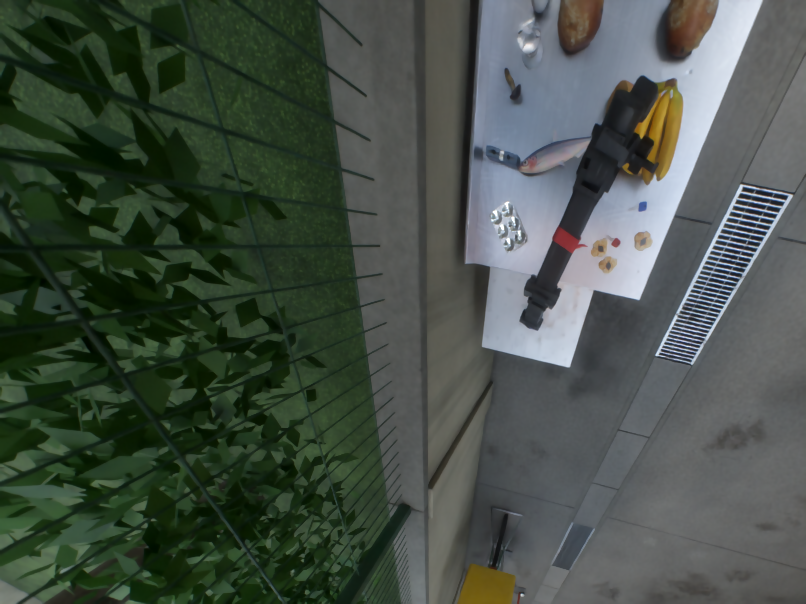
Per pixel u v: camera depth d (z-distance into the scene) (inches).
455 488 72.85
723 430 79.86
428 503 49.87
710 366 70.93
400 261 26.36
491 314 43.35
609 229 32.72
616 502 103.31
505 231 34.62
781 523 94.57
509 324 43.70
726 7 23.21
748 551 104.77
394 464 42.70
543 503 110.96
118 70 21.69
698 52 24.70
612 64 25.95
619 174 29.97
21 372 27.04
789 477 84.32
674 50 24.31
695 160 28.37
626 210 31.50
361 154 22.42
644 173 27.91
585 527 114.86
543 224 33.61
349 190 23.94
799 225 53.75
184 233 25.39
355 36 18.93
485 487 112.03
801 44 42.74
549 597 152.01
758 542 101.32
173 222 24.20
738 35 23.85
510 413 90.09
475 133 28.10
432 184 25.98
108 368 30.84
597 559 124.89
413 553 56.94
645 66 25.67
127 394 22.61
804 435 76.33
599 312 68.73
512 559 137.72
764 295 60.80
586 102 27.55
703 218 55.72
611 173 20.05
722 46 24.30
